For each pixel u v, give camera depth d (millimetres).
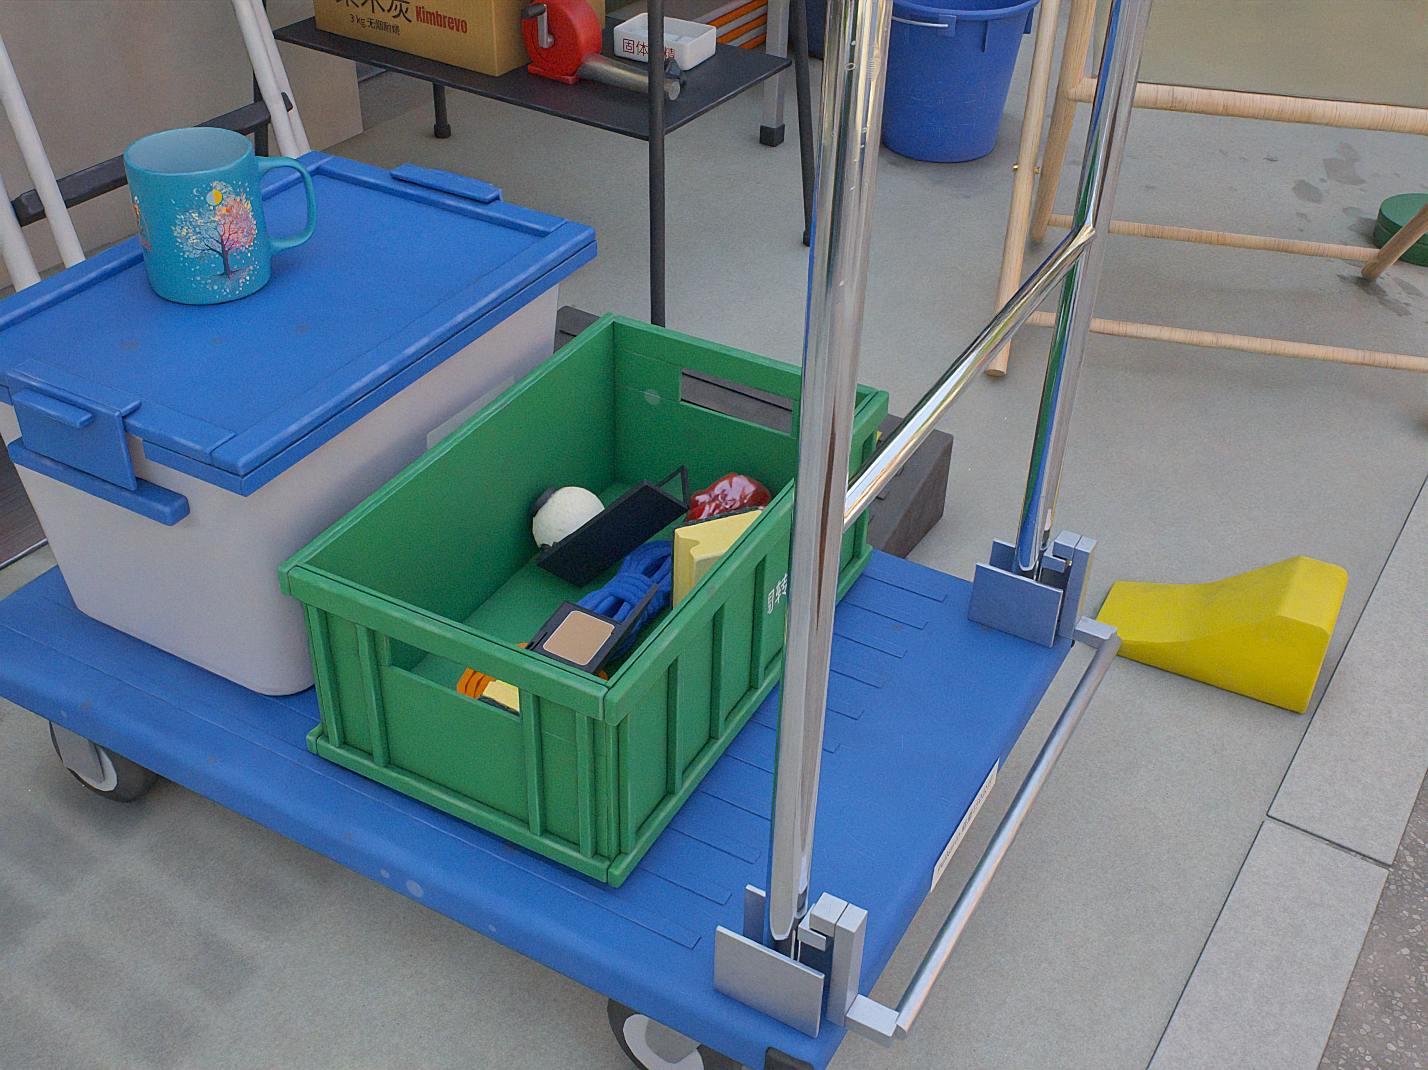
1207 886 1221
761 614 1068
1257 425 1784
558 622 1116
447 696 973
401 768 1037
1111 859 1241
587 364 1233
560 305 1979
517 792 990
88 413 981
